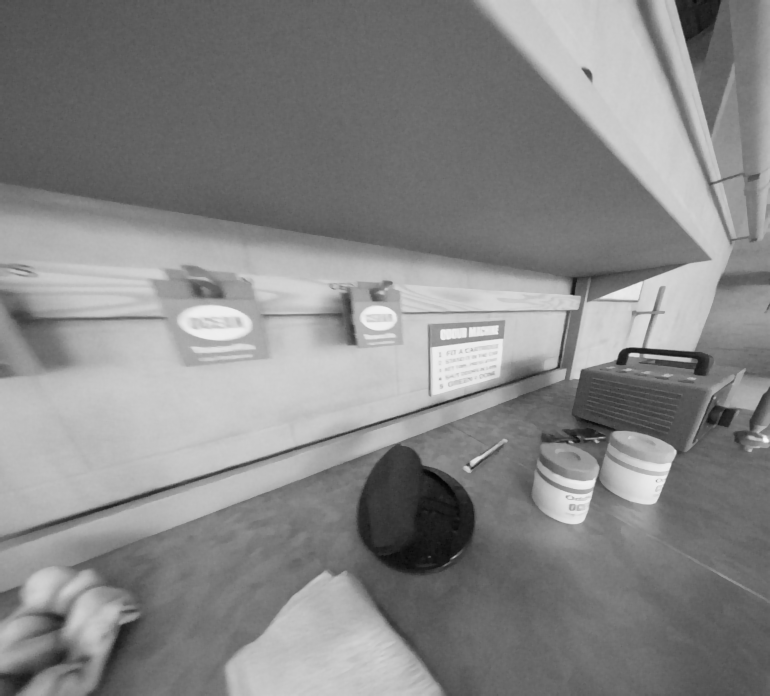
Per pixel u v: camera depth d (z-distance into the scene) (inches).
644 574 7.92
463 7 3.14
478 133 5.32
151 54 3.57
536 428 18.28
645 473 10.29
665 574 7.90
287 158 5.93
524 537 9.37
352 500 11.59
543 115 4.89
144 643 6.60
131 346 9.15
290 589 7.82
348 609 6.33
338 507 11.18
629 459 10.59
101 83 3.97
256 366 11.74
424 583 7.86
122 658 6.32
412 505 8.04
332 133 5.18
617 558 8.46
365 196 7.87
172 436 10.53
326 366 13.78
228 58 3.66
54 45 3.41
